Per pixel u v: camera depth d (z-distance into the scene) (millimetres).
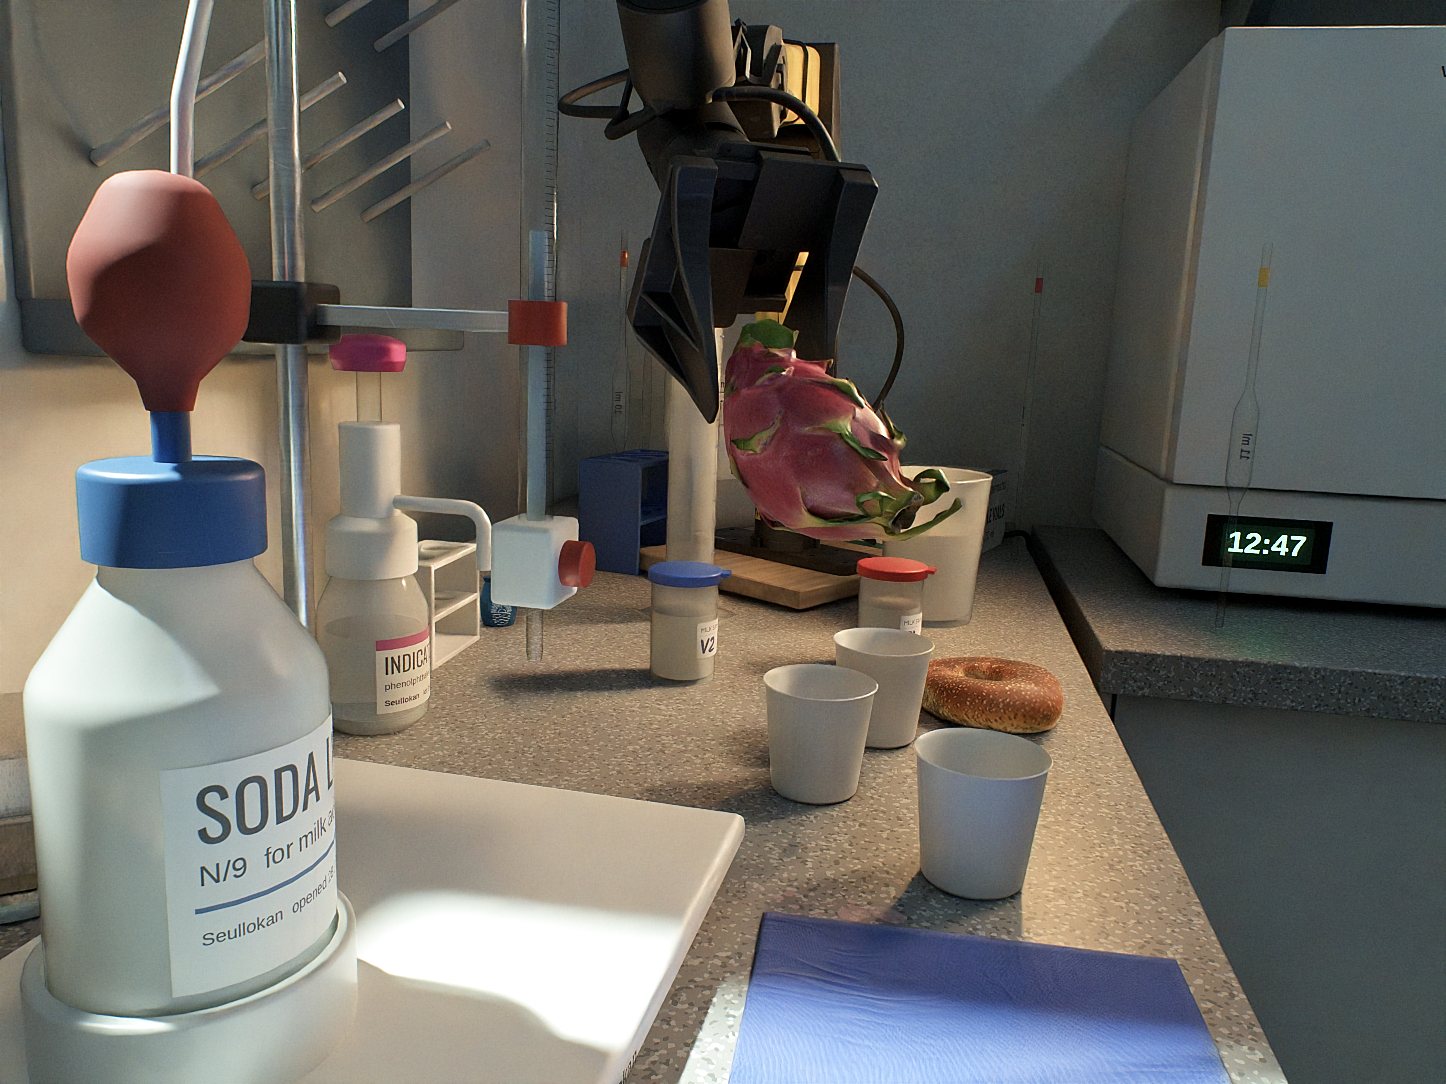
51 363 682
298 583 451
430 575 751
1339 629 986
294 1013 314
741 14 1496
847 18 1473
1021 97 1452
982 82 1457
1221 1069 369
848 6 1470
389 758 609
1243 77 957
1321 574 1027
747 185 557
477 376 1336
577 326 1611
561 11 1522
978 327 1513
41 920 308
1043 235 1477
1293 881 943
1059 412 1513
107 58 693
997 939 443
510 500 1476
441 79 1182
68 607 710
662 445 1293
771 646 858
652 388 1610
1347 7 1367
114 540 289
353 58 981
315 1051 323
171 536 291
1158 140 1195
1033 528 1474
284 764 306
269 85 416
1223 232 982
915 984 412
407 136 1091
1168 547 1048
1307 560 1026
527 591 417
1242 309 990
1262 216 974
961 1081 359
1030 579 1142
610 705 710
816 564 1034
